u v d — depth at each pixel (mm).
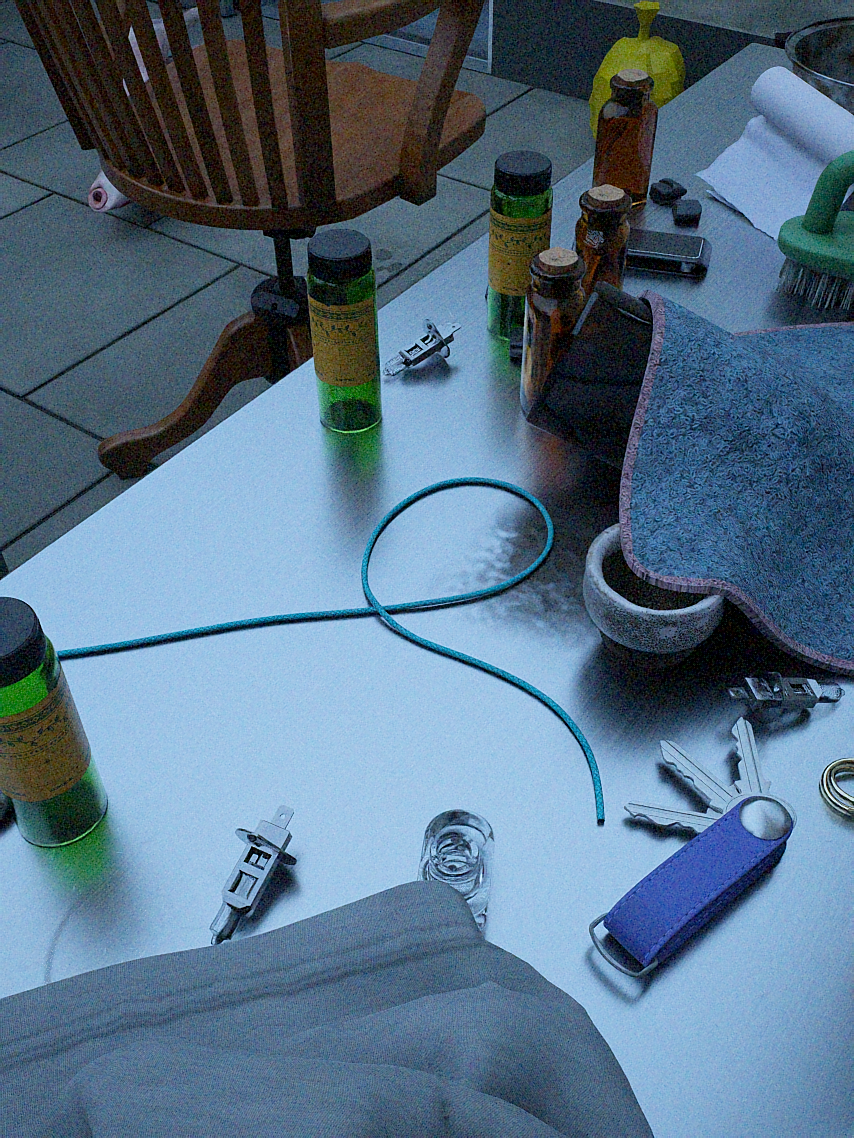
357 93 1679
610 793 427
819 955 380
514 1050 321
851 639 474
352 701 460
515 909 393
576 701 459
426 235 2524
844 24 880
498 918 390
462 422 595
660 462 472
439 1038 329
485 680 468
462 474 564
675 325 488
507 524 537
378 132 1592
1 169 2785
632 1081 350
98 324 2268
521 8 3028
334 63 1745
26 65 3278
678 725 450
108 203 2441
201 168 1489
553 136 2897
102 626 491
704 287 692
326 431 591
